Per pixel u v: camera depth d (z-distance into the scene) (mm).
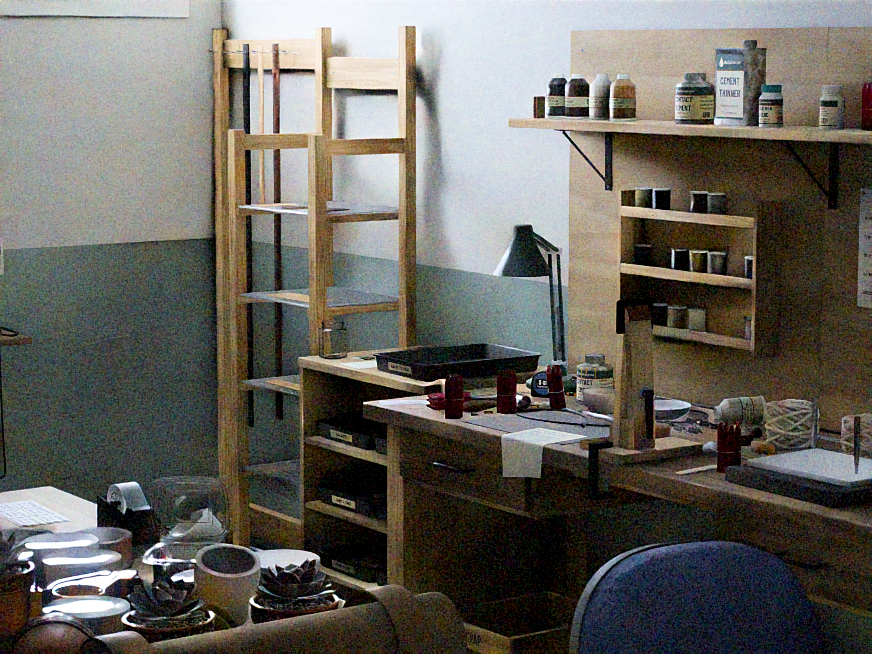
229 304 6863
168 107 6740
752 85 4667
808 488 3943
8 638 2962
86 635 2627
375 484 5839
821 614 4796
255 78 6670
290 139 6218
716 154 4934
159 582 2699
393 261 6110
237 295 6160
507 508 4739
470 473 4812
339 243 6341
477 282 5781
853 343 4623
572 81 5150
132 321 6747
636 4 5155
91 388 6687
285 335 6641
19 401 6546
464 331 5849
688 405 4882
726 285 4824
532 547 5469
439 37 5839
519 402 4975
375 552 5862
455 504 5306
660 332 5024
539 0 5464
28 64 6443
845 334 4641
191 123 6795
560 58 5412
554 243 5490
